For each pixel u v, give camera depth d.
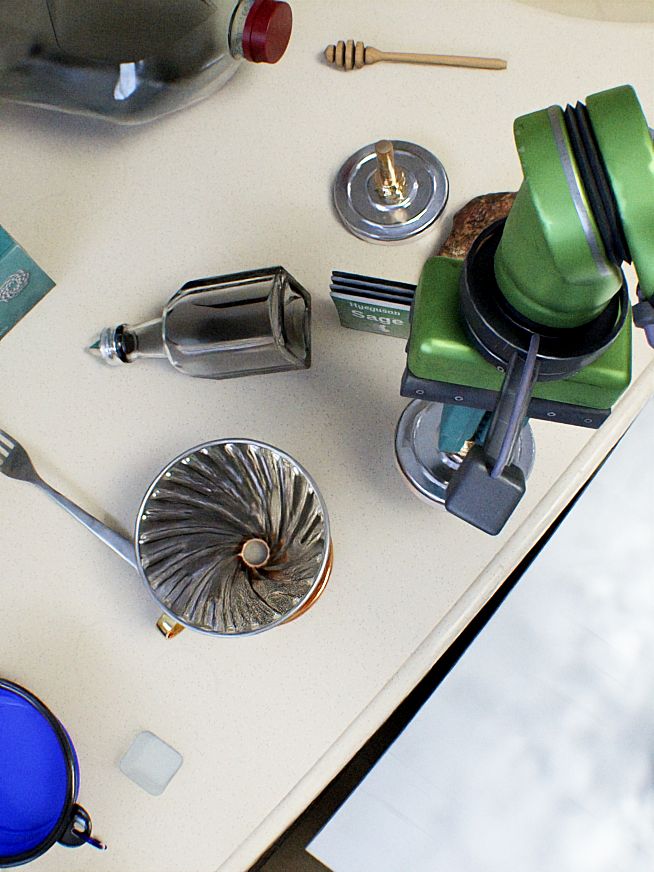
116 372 0.699
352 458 0.662
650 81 0.703
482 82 0.719
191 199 0.726
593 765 0.765
